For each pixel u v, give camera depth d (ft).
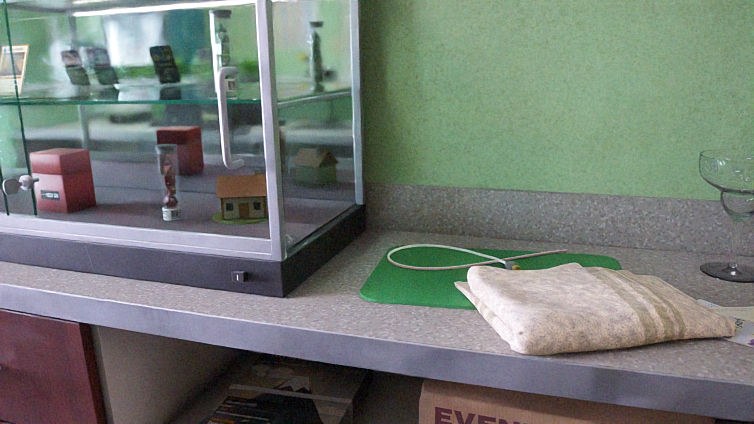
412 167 3.268
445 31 3.030
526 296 2.090
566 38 2.854
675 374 1.763
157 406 3.000
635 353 1.896
